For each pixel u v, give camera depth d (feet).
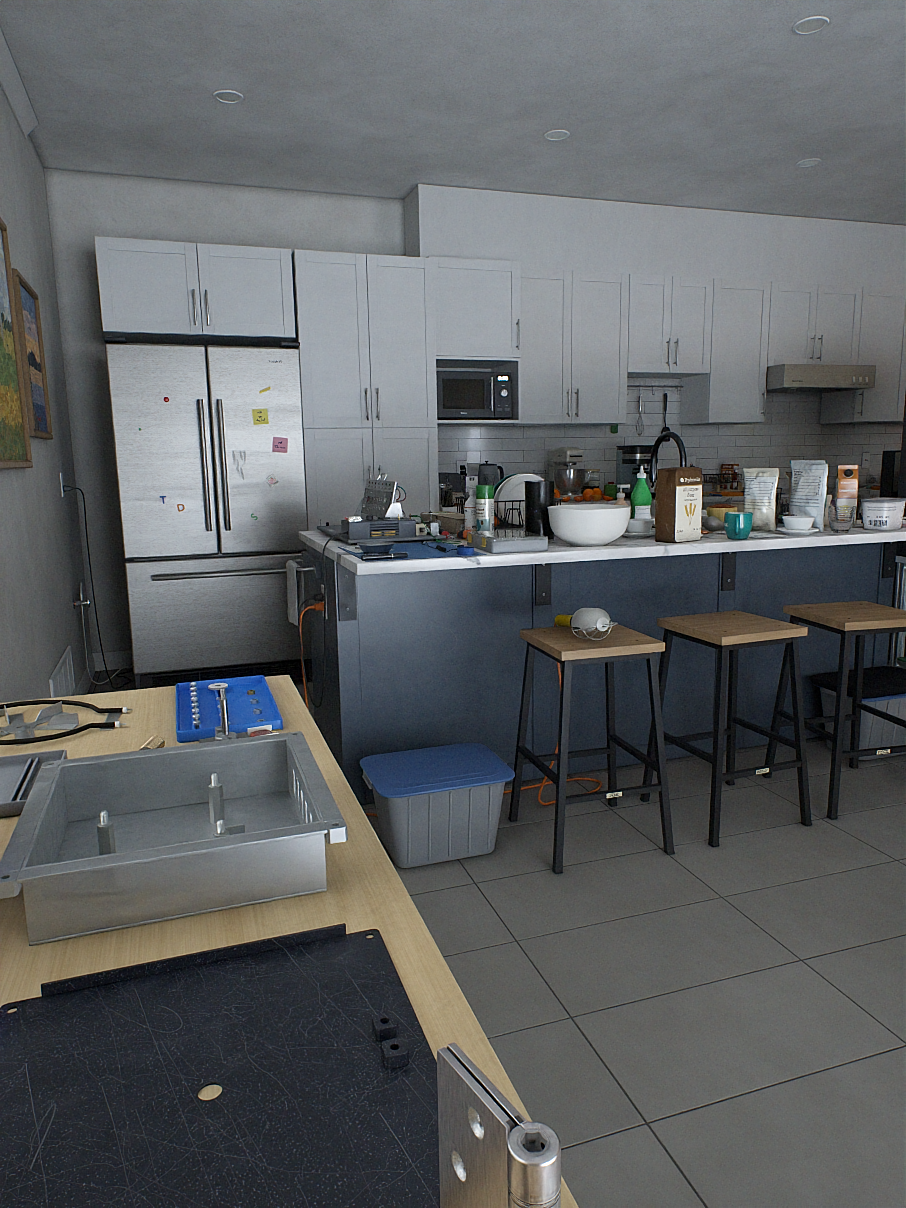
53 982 1.782
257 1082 1.524
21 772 3.055
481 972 6.450
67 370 15.075
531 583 9.834
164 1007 1.737
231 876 2.108
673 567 10.428
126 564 13.377
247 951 1.909
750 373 18.448
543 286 16.600
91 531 15.621
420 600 9.423
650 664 8.042
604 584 10.151
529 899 7.493
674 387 18.943
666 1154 4.767
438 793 7.958
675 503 8.581
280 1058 1.583
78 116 12.348
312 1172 1.332
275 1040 1.632
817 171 15.335
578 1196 4.509
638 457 16.789
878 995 6.118
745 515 8.826
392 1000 1.744
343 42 10.268
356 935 1.982
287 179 15.198
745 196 16.721
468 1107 1.019
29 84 11.304
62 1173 1.342
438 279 15.421
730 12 9.756
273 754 2.809
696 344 17.904
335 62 10.776
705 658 10.801
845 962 6.513
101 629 15.949
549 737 10.208
